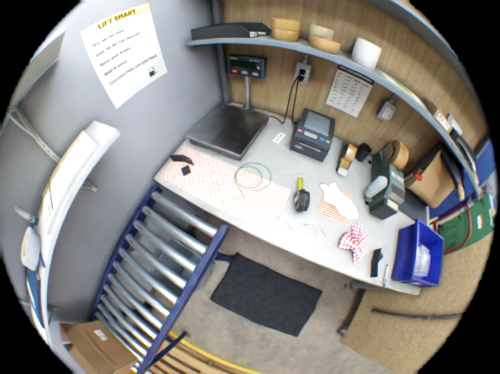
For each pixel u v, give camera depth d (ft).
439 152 1.109
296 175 2.499
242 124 2.724
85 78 0.716
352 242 1.878
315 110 2.692
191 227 4.949
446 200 1.663
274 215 2.203
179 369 2.471
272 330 3.437
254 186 2.414
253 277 4.263
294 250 1.972
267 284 4.150
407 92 0.911
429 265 1.286
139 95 1.572
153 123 2.076
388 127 1.959
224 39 1.395
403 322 1.104
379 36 0.769
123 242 2.122
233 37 1.346
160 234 3.472
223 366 2.709
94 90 0.925
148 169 2.417
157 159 2.526
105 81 0.988
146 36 1.013
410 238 1.510
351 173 2.502
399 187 1.657
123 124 1.584
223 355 2.983
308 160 2.636
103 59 0.763
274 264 4.451
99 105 1.103
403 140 1.891
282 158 2.661
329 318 3.429
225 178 2.500
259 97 3.080
